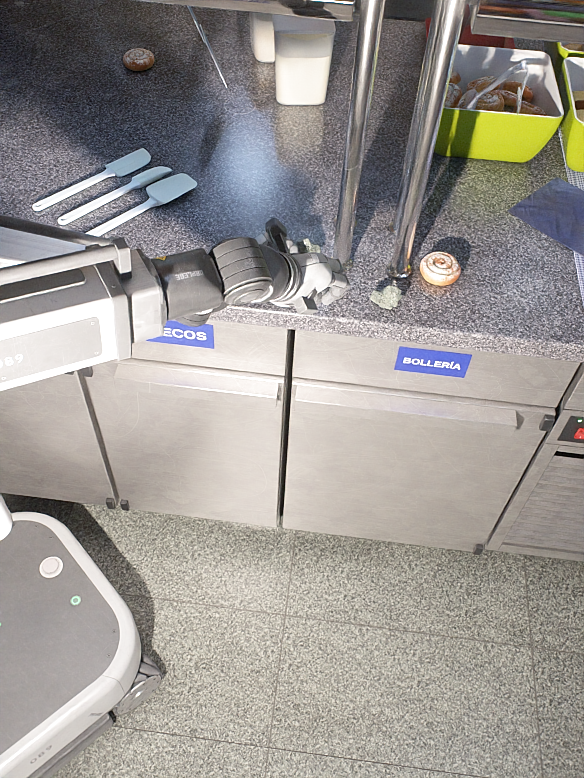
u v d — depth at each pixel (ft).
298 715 5.426
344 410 4.402
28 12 5.797
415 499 5.335
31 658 4.757
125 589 5.969
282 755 5.255
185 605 5.907
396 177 4.659
